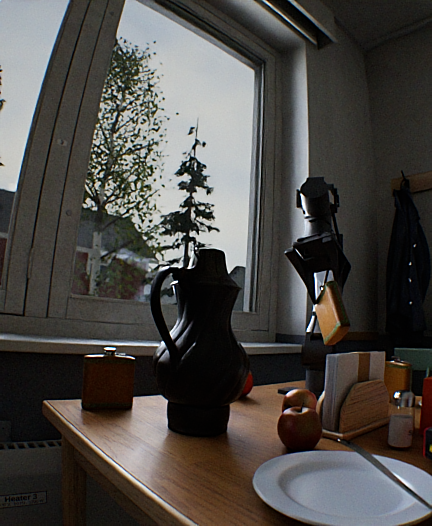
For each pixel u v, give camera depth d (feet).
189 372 1.627
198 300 1.780
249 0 4.510
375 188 6.333
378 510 0.896
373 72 6.598
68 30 3.248
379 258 6.123
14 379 2.348
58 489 2.165
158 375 1.724
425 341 5.275
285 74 5.517
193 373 1.627
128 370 2.107
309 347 2.695
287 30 5.053
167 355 1.698
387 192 6.153
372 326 5.842
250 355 3.903
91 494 2.313
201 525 0.863
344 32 6.320
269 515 0.933
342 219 5.406
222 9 4.720
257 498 1.044
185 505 0.973
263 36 5.241
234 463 1.346
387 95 6.318
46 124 3.103
